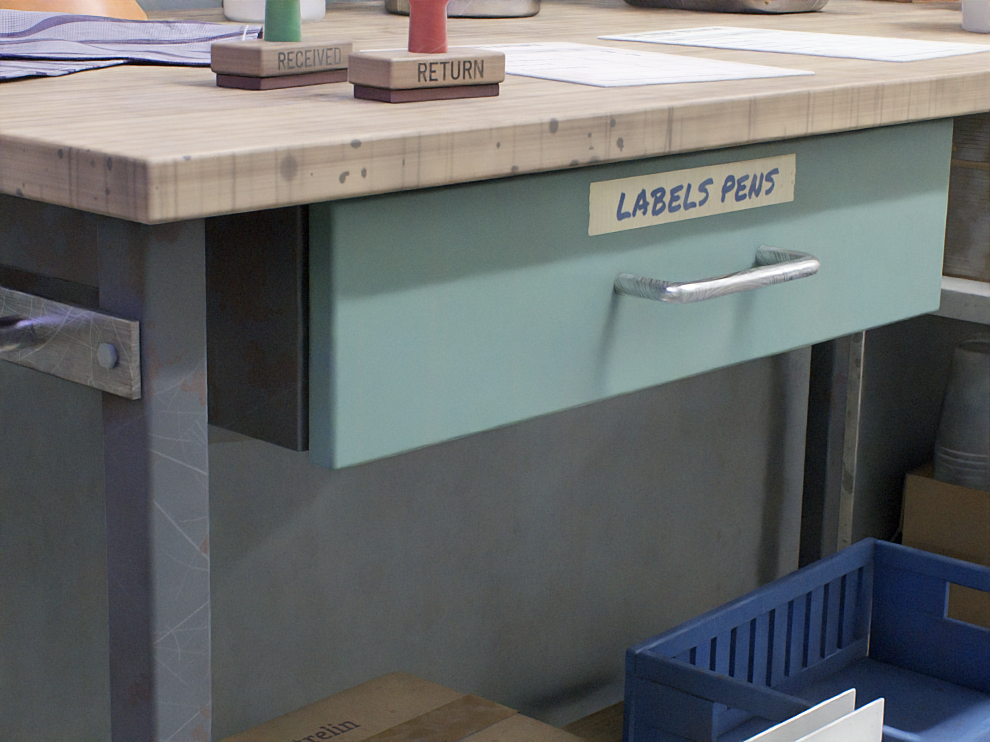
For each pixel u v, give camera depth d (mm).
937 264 1128
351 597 1662
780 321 1023
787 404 2091
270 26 919
